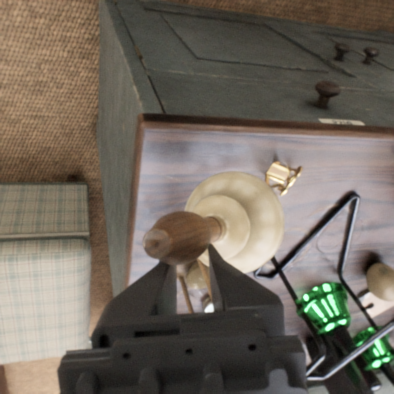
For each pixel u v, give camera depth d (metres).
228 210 0.252
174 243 0.157
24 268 0.924
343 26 1.207
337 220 0.450
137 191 0.355
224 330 0.126
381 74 0.702
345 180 0.415
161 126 0.323
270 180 0.388
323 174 0.401
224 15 0.967
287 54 0.722
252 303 0.140
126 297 0.153
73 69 1.078
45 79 1.075
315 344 0.584
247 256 0.284
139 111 0.395
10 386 1.855
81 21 1.013
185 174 0.357
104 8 0.849
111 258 0.732
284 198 0.407
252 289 0.152
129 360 0.122
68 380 0.123
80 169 1.267
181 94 0.435
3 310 0.987
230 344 0.121
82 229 1.014
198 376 0.123
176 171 0.352
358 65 0.740
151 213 0.374
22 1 0.954
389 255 0.520
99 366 0.122
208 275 0.383
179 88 0.450
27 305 0.995
